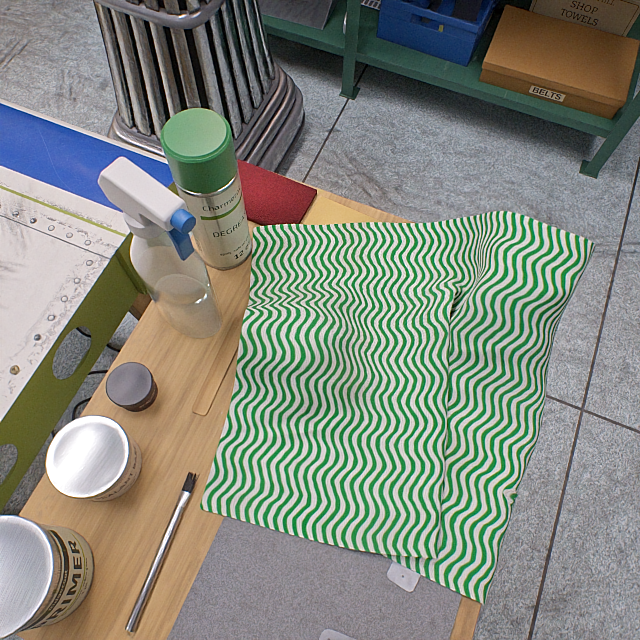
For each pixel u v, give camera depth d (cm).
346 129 180.2
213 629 50.6
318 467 56.6
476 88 163.8
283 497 55.3
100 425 53.0
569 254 55.8
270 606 51.4
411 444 56.8
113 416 58.9
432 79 166.9
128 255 66.5
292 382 56.0
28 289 60.6
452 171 173.5
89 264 61.9
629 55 159.8
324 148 176.8
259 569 52.7
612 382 145.1
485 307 56.4
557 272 55.1
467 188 170.8
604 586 124.9
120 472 51.1
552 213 167.2
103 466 51.4
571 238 56.2
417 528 53.0
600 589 124.6
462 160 175.3
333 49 172.1
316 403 56.8
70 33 197.4
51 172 67.9
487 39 172.6
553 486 133.9
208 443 57.8
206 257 64.7
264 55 145.2
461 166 174.3
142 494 55.6
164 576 52.5
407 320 62.5
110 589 52.0
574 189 171.1
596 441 138.5
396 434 57.4
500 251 56.6
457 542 53.7
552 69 157.1
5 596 42.7
